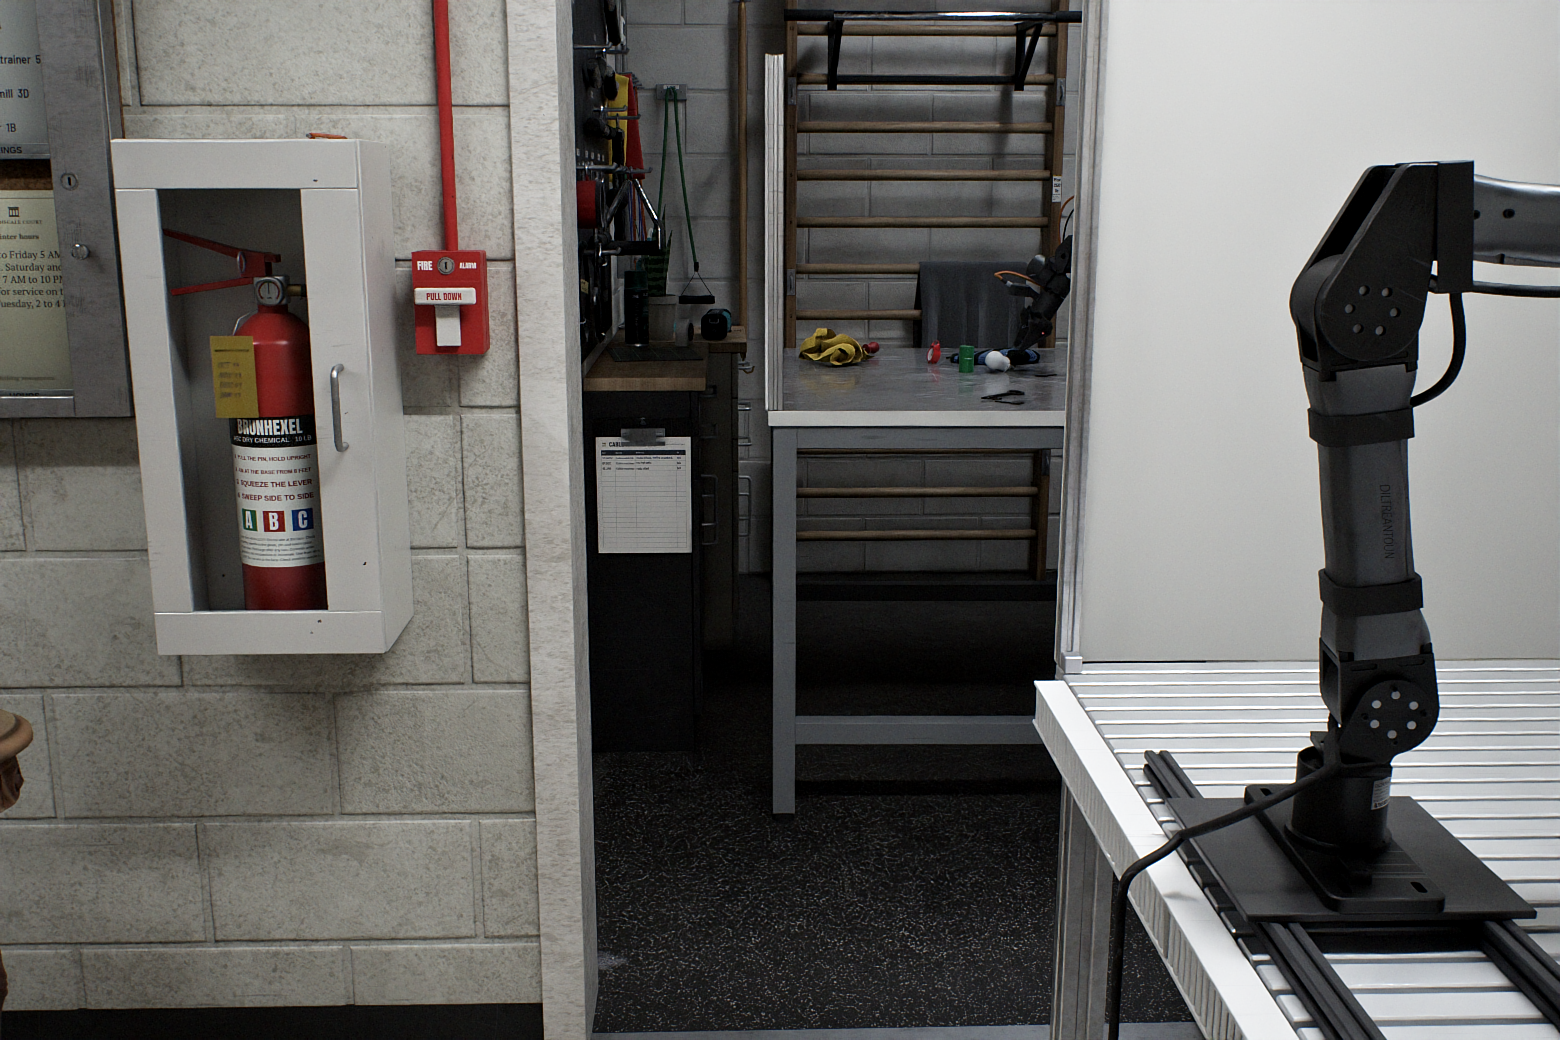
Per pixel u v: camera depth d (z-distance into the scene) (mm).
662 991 2534
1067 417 1478
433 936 2280
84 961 2270
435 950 2285
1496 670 1519
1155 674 1501
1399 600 969
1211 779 1234
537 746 2204
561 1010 2300
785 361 3851
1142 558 1518
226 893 2252
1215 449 1495
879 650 4403
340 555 1951
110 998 2284
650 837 3135
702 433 4143
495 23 1992
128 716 2186
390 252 2026
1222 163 1433
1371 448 953
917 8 4869
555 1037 2310
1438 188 898
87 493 2111
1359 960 950
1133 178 1435
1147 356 1473
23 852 2228
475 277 2003
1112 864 1178
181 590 1954
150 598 2148
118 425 2092
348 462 1924
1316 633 1539
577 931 2272
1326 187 1440
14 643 2156
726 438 4269
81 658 2164
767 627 4632
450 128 2000
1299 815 1029
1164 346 1471
